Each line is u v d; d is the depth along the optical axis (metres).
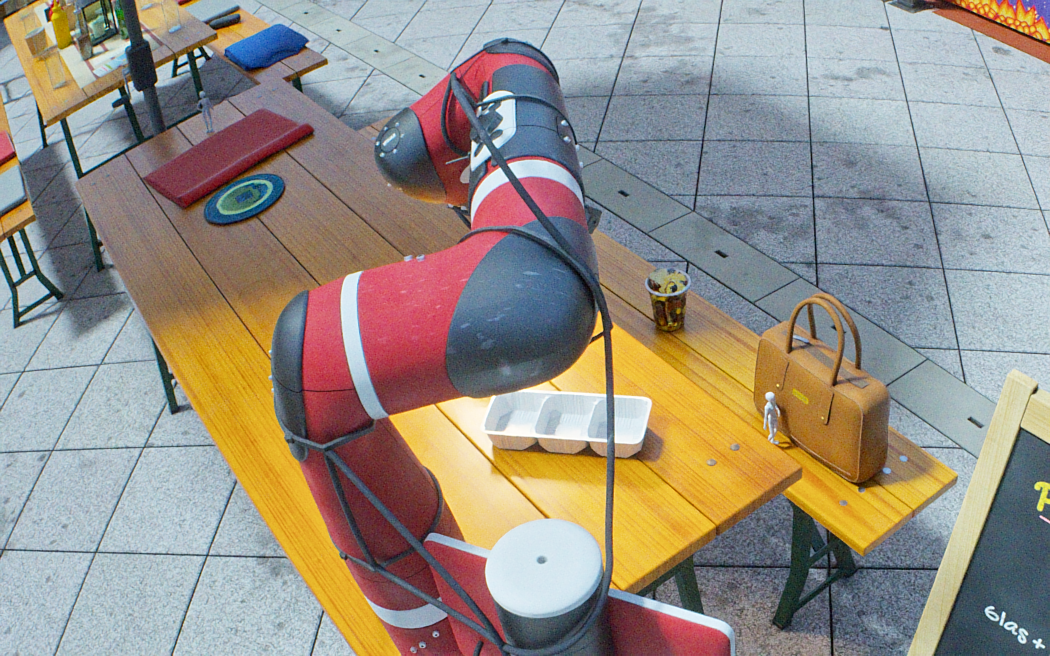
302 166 2.229
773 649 2.344
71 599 2.313
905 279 3.231
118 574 2.375
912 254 3.322
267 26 3.608
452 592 0.819
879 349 3.006
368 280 0.652
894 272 3.253
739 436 1.667
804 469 2.035
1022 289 3.233
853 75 4.188
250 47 3.351
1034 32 4.539
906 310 3.129
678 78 4.117
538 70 0.865
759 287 3.172
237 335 1.811
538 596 0.692
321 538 1.502
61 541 2.434
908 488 2.015
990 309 3.156
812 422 1.966
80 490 2.558
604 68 4.183
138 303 1.887
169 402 2.731
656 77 4.122
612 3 4.708
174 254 2.000
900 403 2.869
